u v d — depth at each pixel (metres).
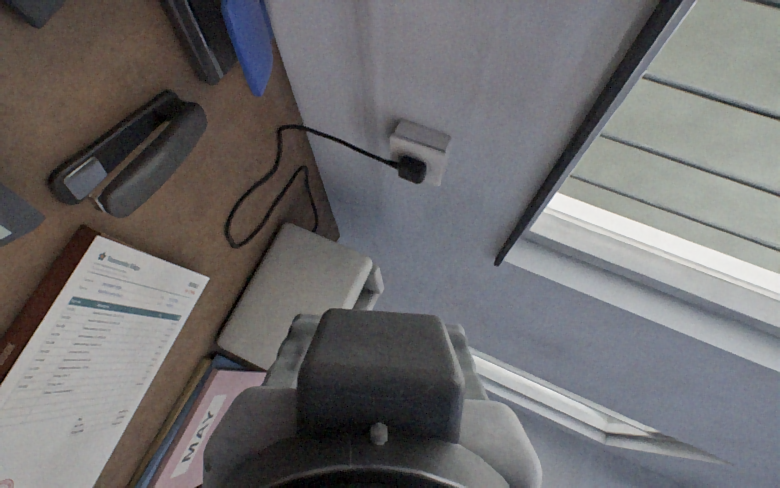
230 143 0.552
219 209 0.587
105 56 0.350
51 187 0.346
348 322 0.099
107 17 0.339
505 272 0.925
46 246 0.367
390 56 0.502
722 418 1.169
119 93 0.375
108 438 0.511
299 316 0.183
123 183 0.348
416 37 0.461
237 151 0.574
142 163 0.361
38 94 0.314
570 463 2.846
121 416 0.518
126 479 0.635
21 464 0.401
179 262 0.550
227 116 0.526
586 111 0.450
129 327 0.468
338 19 0.486
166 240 0.510
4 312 0.355
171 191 0.485
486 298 1.136
